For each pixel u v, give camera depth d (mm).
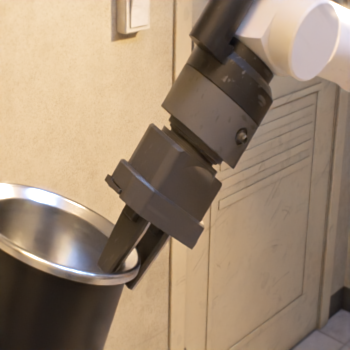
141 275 681
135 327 1915
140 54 1713
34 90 1494
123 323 1873
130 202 621
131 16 1608
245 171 2161
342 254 2811
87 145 1642
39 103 1511
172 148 628
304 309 2662
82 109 1607
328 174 2584
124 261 656
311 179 2488
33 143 1521
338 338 2724
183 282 2017
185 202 659
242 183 2168
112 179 632
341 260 2815
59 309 588
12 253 569
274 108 2218
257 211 2267
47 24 1484
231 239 2186
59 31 1512
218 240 2133
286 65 622
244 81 627
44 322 588
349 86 771
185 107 633
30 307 583
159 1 1725
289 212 2425
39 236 716
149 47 1731
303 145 2396
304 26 608
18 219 699
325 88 2437
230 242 2185
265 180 2259
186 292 2064
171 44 1790
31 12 1447
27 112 1492
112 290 618
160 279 1954
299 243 2525
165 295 1987
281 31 614
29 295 581
